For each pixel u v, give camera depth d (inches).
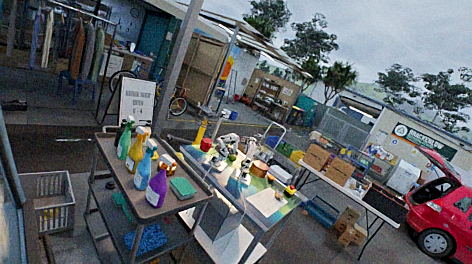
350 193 94.93
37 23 73.02
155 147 35.11
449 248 113.82
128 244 38.51
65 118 104.17
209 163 58.12
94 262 48.34
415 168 250.55
